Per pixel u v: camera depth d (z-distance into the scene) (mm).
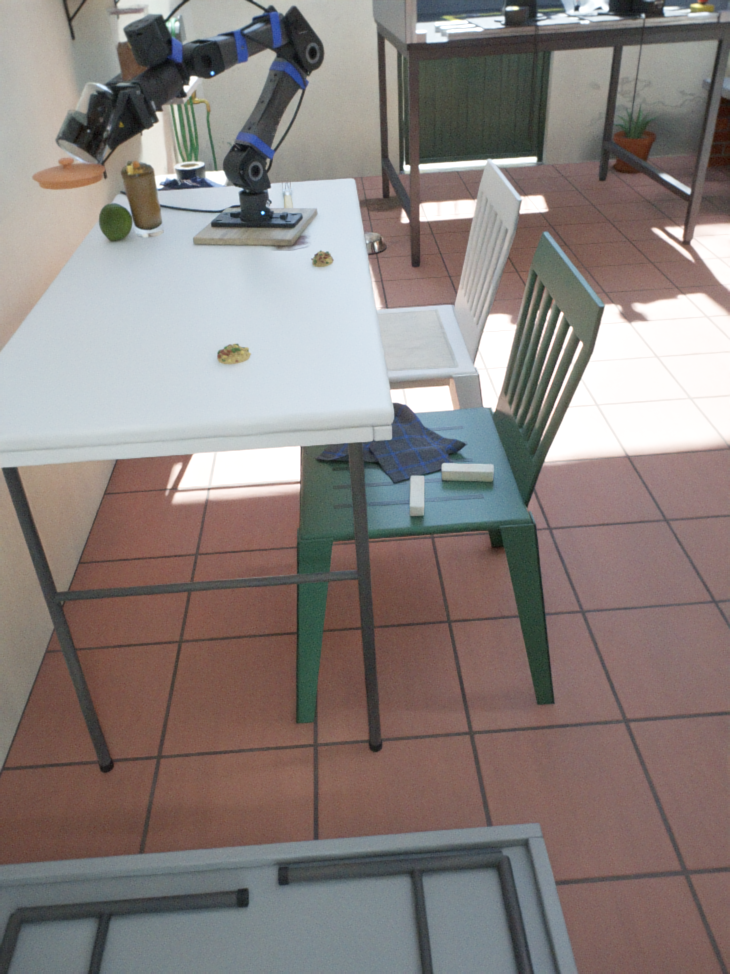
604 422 2406
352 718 1551
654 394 2530
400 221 4142
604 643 1678
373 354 1190
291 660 1683
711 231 3773
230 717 1568
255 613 1805
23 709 1612
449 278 3447
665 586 1810
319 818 1380
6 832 1388
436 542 1979
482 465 1444
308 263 1530
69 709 1605
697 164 3445
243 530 2058
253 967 1160
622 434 2346
